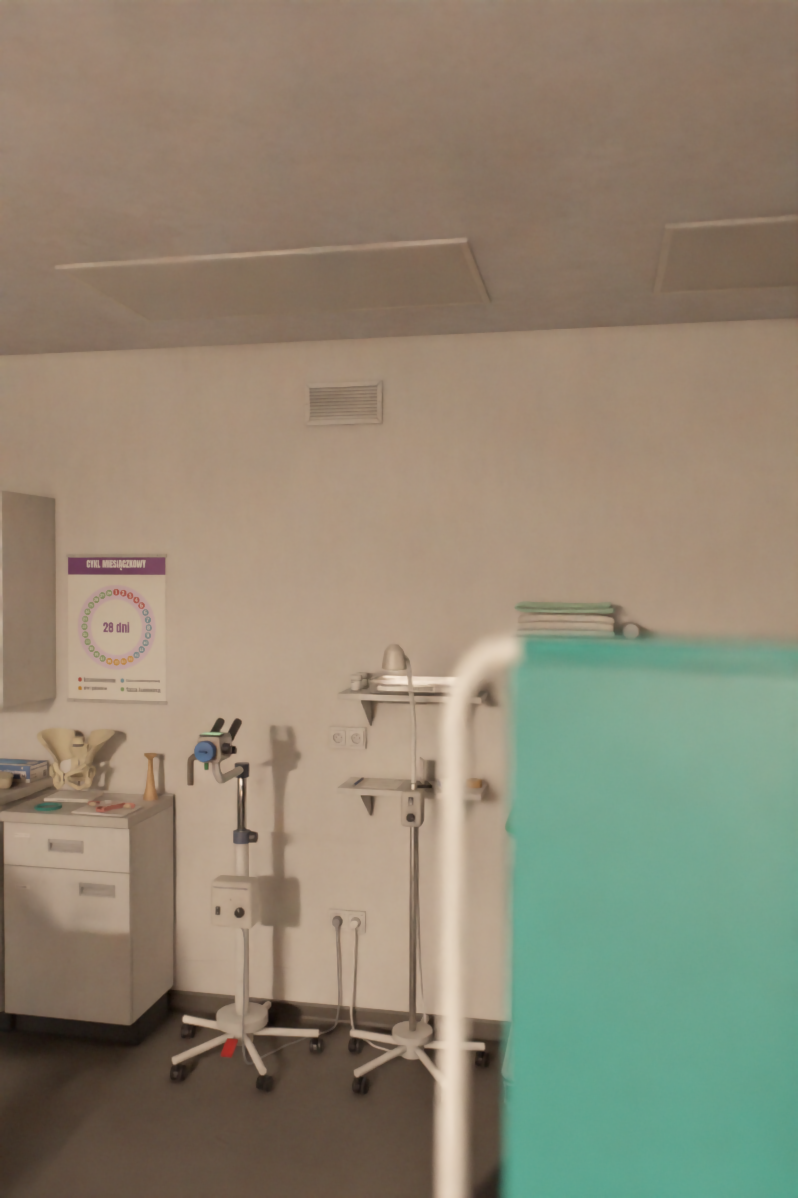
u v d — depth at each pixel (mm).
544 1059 794
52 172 2182
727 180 2211
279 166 2146
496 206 2369
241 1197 2689
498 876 3611
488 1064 3415
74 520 3921
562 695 779
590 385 3499
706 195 2297
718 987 720
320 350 3698
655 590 3472
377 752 3692
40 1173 2794
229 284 2968
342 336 3634
